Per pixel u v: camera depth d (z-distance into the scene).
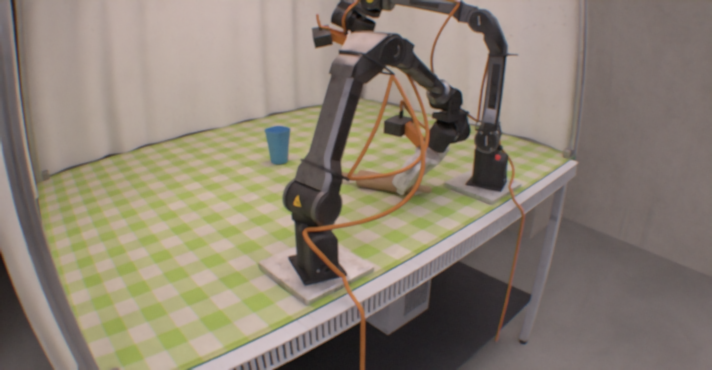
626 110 2.177
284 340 0.637
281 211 1.025
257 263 0.826
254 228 0.951
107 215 0.990
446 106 0.958
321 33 1.095
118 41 1.298
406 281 0.805
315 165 0.728
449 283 1.732
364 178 0.765
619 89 2.179
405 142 1.481
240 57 1.664
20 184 0.354
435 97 0.940
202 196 1.099
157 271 0.785
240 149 1.430
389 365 1.327
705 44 1.641
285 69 1.809
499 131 1.088
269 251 0.866
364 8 1.079
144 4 1.327
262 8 1.658
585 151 2.470
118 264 0.796
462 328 1.477
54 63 1.162
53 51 1.144
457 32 1.643
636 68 2.046
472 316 1.535
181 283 0.755
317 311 0.703
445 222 0.971
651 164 2.115
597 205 2.479
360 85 0.732
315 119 1.749
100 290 0.709
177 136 1.577
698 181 1.860
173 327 0.642
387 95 0.748
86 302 0.669
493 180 1.095
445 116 0.967
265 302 0.717
